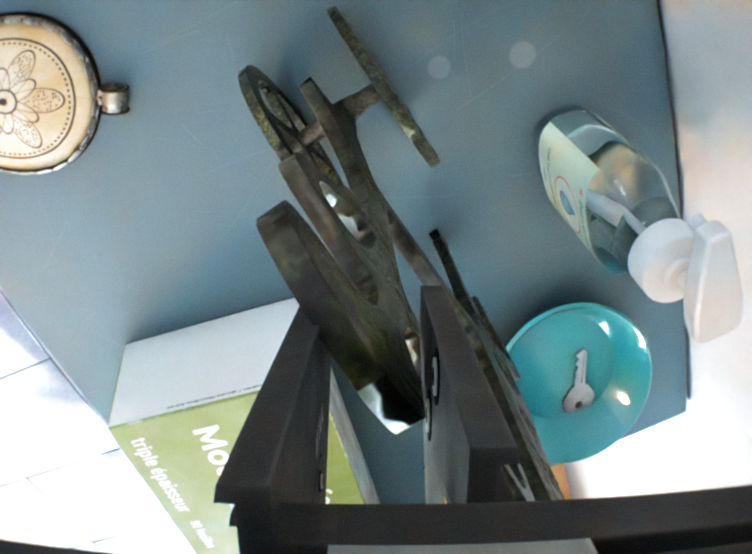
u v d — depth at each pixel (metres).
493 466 0.060
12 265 0.341
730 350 0.388
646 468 0.696
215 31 0.292
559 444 0.457
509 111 0.335
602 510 0.058
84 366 0.385
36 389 1.536
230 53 0.299
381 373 0.103
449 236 0.372
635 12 0.313
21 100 0.284
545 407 0.453
